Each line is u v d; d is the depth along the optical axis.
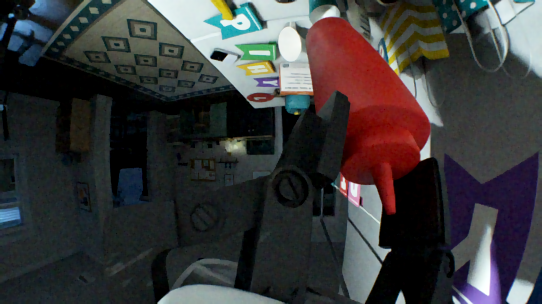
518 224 0.052
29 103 1.679
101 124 2.368
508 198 0.064
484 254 0.076
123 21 0.998
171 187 4.140
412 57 0.280
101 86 2.030
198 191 4.097
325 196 5.467
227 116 3.367
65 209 2.307
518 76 0.118
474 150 0.244
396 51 0.328
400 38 0.298
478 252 0.083
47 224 1.942
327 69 0.090
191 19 0.404
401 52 0.311
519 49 0.101
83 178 2.388
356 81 0.068
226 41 0.524
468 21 0.159
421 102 0.425
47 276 1.515
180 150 4.217
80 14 0.786
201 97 3.009
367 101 0.059
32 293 1.109
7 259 1.173
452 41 0.253
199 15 0.393
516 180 0.058
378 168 0.064
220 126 3.335
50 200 2.055
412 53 0.278
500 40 0.133
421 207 0.053
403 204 0.063
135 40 1.259
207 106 3.590
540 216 0.087
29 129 1.729
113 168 4.762
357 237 1.027
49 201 2.035
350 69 0.074
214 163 3.949
